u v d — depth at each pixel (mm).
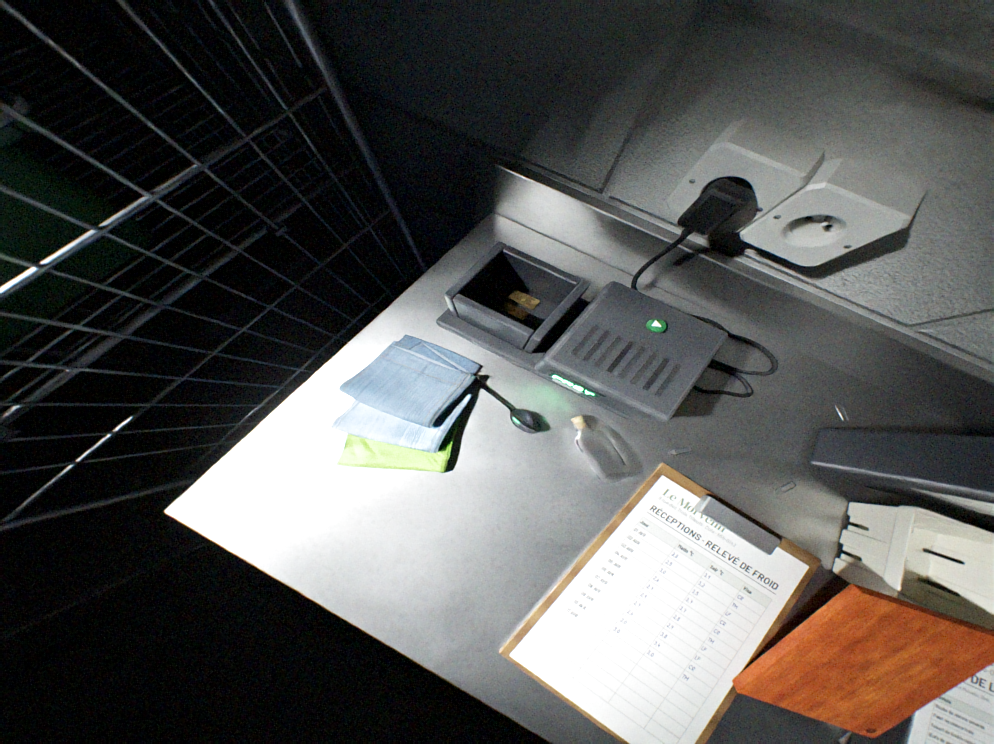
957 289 292
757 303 405
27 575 584
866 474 342
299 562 351
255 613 1056
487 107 349
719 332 337
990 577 340
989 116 190
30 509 664
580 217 412
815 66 205
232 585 1075
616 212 385
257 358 1101
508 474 388
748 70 222
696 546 372
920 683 302
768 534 367
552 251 479
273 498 367
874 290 333
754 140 241
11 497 660
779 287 367
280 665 1021
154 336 1297
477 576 356
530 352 392
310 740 975
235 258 834
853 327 366
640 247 411
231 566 1090
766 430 419
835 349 415
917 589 371
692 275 414
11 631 522
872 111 212
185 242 797
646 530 374
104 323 909
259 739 969
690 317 340
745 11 197
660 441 408
